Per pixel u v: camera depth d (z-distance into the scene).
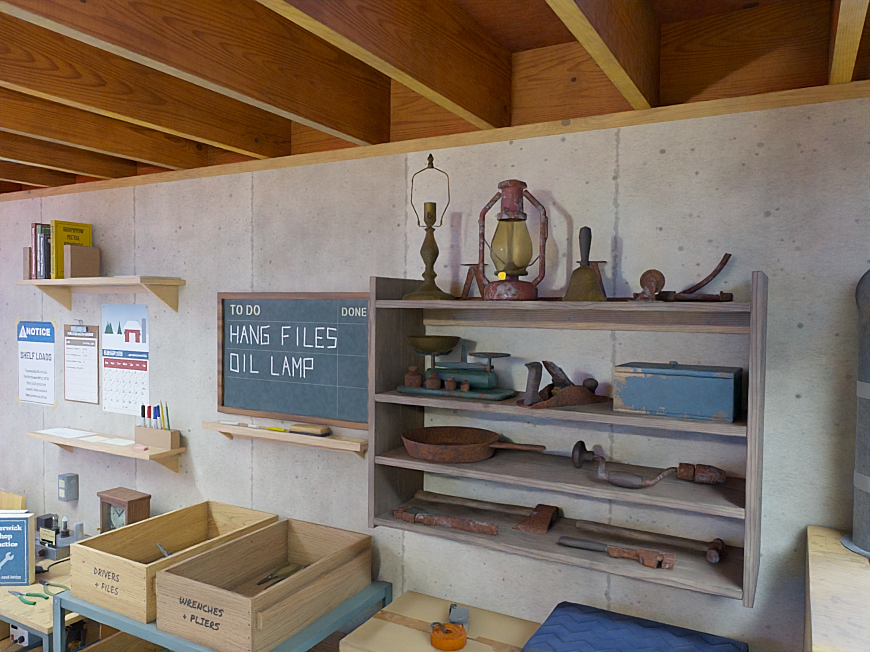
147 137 2.234
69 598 1.854
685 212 1.551
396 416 1.776
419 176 1.900
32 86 1.501
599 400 1.564
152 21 1.305
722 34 1.597
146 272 2.490
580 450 1.551
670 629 1.495
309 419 2.101
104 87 1.655
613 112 1.729
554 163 1.703
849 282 1.395
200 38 1.409
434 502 1.826
